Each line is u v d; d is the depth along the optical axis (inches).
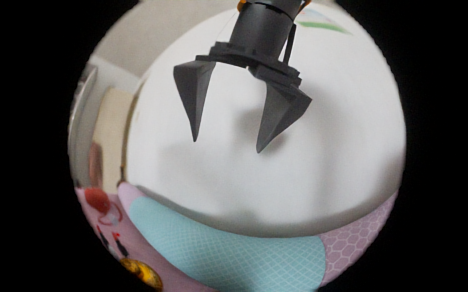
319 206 6.48
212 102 13.11
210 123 12.57
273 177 8.83
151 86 29.25
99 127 25.66
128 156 29.99
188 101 3.17
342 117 6.83
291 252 3.07
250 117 10.69
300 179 7.84
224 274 2.42
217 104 12.70
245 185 9.67
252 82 11.35
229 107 11.91
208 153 11.93
